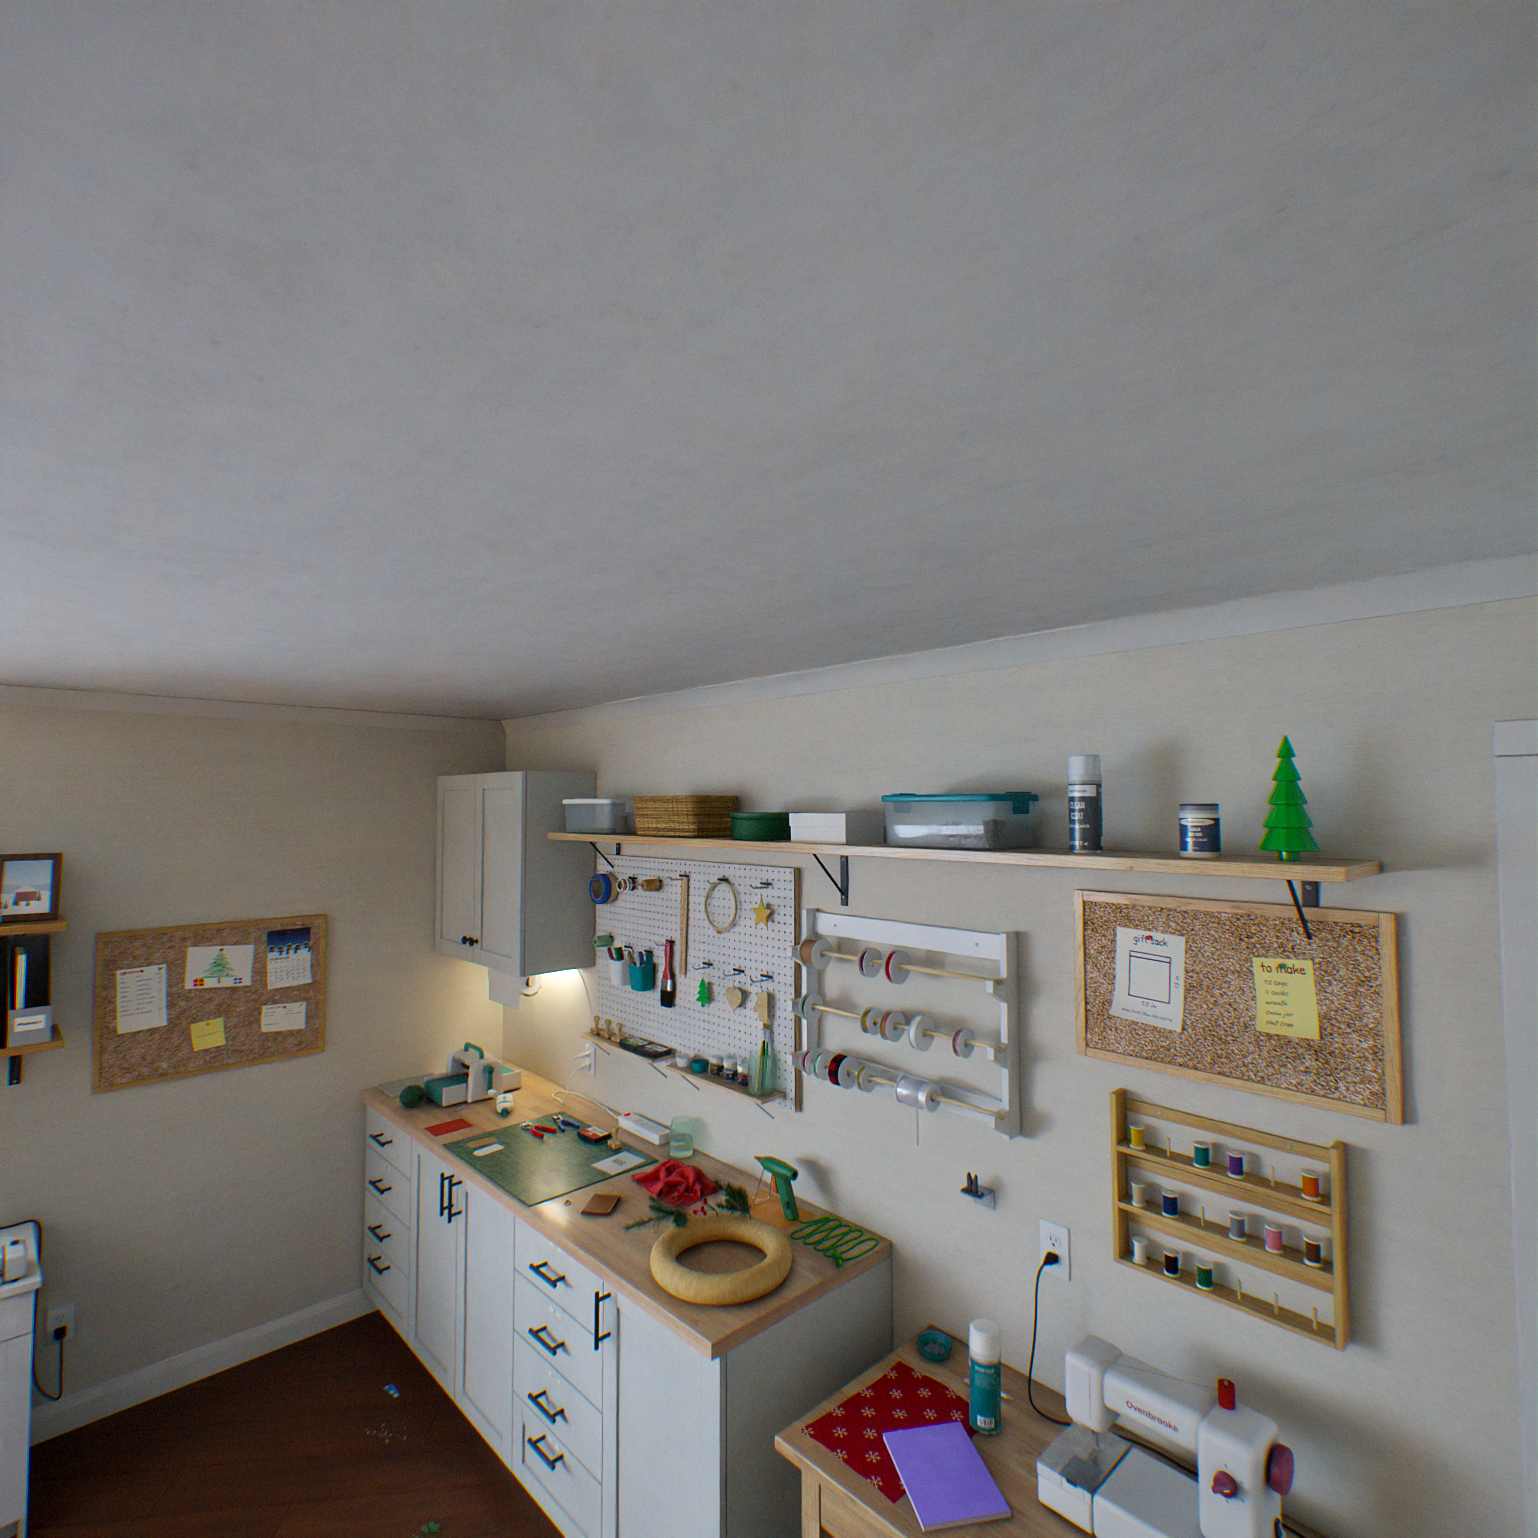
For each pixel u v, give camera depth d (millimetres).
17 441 907
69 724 2848
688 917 2857
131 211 557
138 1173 2933
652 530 1204
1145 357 741
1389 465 979
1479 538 1248
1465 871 1401
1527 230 578
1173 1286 1716
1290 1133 1573
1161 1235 1736
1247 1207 1622
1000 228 575
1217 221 569
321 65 447
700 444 918
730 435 896
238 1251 3128
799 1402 1976
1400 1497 1439
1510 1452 1340
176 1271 2997
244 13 418
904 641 2024
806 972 2416
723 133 493
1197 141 500
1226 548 1295
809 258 606
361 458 953
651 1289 2007
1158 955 1740
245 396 808
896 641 2024
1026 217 564
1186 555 1330
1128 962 1784
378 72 452
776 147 504
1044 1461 1581
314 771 3361
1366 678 1509
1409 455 951
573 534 1221
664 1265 2008
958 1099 2074
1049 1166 1917
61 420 858
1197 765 1712
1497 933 1370
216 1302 3076
